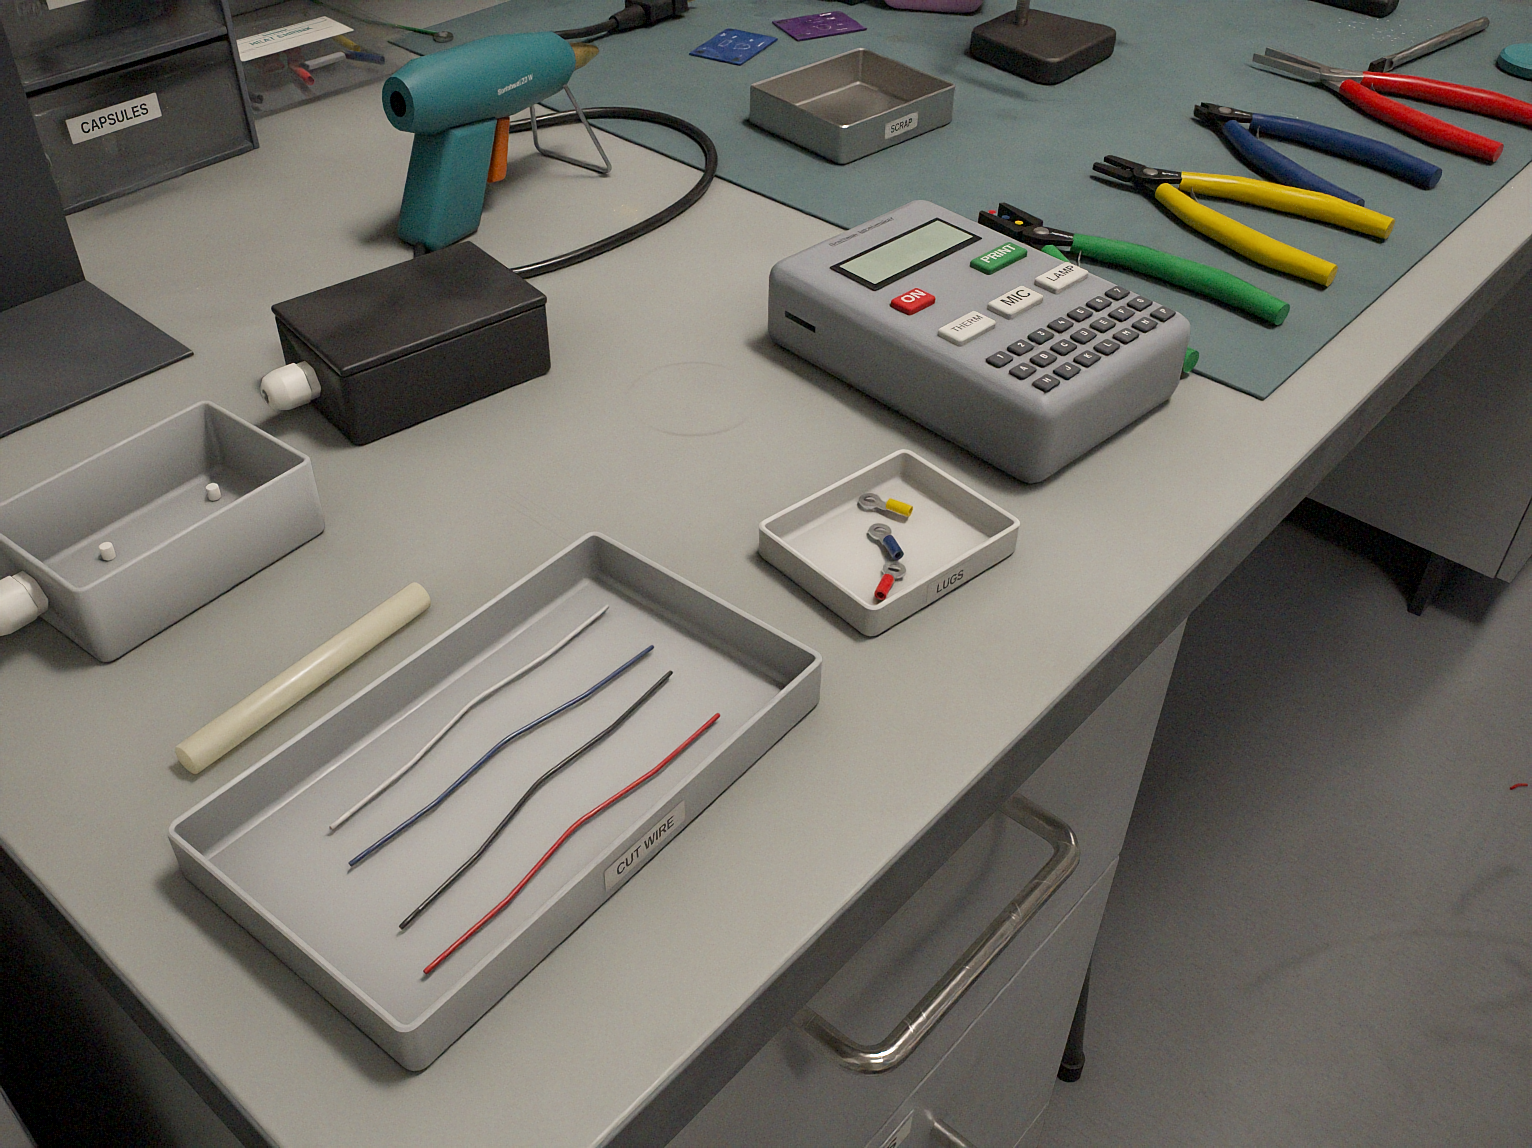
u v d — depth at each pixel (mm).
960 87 839
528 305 573
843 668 466
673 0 909
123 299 640
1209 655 1780
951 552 509
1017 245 602
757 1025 381
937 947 587
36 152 607
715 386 593
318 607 484
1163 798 1600
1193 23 928
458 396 574
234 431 519
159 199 716
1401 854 1544
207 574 478
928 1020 477
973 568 496
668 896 395
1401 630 1821
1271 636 1809
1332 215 704
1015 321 559
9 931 507
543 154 764
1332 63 878
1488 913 1487
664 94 824
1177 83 849
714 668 462
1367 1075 1343
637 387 591
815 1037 472
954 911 583
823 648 473
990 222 690
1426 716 1704
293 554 506
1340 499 1837
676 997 371
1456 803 1601
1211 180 724
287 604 485
